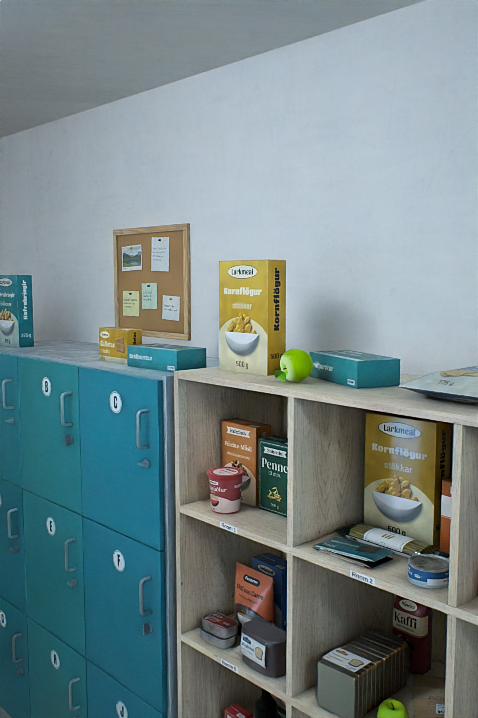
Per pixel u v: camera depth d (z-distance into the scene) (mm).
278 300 1847
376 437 1728
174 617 2066
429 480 1638
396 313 1904
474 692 1434
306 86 2070
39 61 2265
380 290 1936
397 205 1876
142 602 2052
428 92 1785
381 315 1940
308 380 1764
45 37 2040
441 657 1860
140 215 2709
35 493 2560
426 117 1794
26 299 2797
